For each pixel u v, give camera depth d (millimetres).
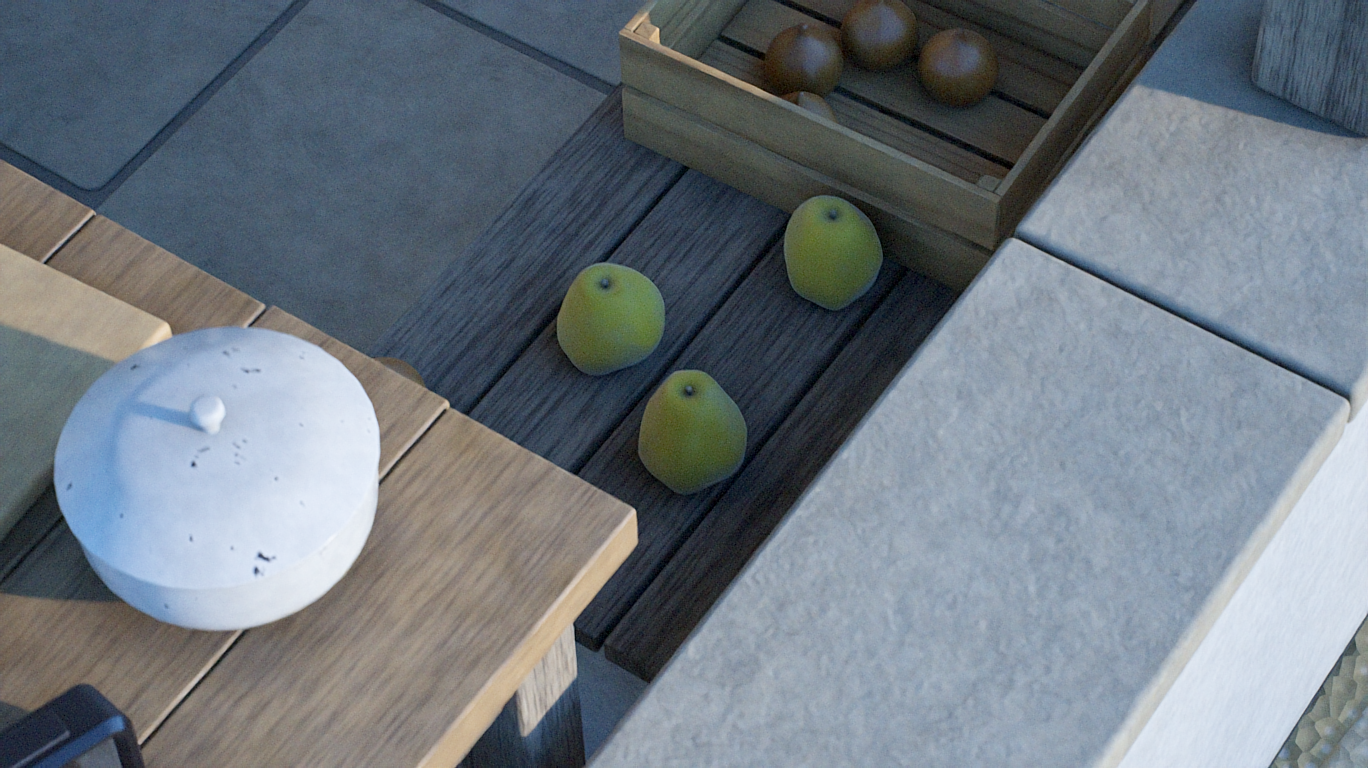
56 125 3260
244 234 3165
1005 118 2673
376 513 1993
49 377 2036
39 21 3354
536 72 3299
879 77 2705
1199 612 2130
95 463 1873
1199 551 2160
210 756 1883
